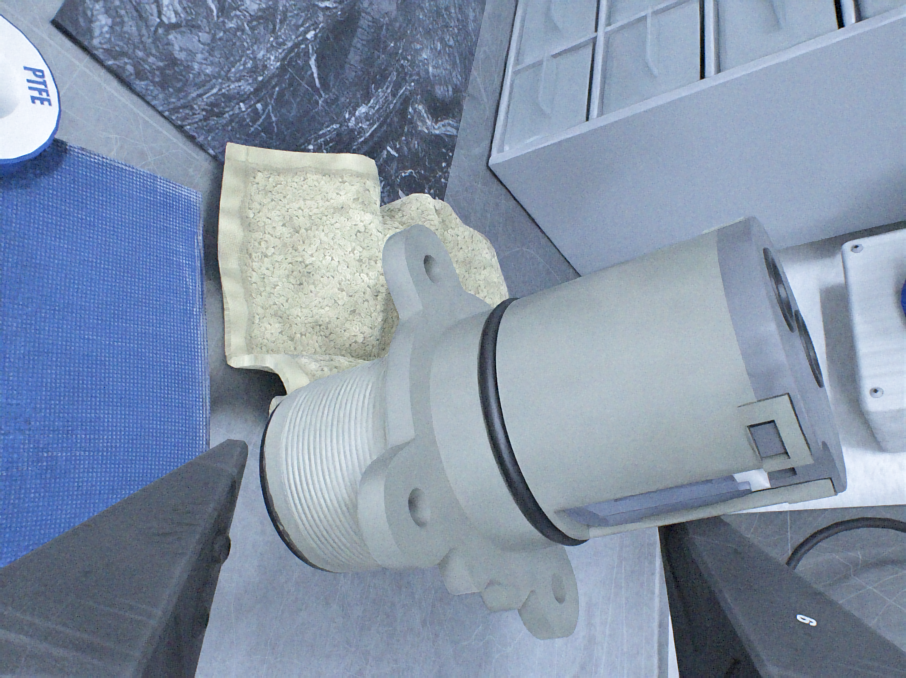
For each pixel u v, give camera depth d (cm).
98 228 27.6
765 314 10.6
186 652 11.3
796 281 56.7
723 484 11.6
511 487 12.4
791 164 47.7
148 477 27.4
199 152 32.2
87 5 28.8
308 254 31.9
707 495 11.9
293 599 31.9
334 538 14.6
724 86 43.6
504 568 13.6
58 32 27.9
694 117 45.7
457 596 40.8
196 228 31.1
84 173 27.5
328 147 38.6
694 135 46.9
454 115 49.2
